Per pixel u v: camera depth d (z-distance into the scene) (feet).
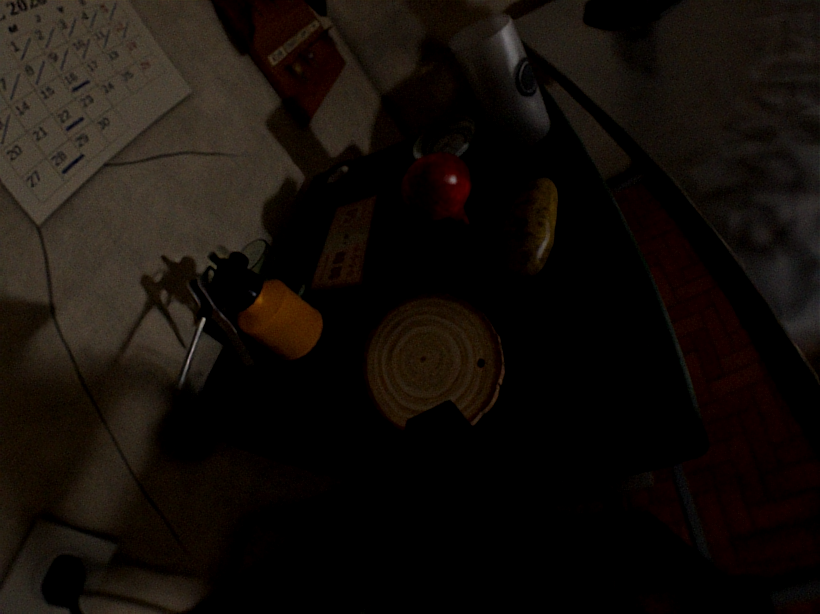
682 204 0.716
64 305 0.724
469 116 1.602
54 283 0.728
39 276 0.693
